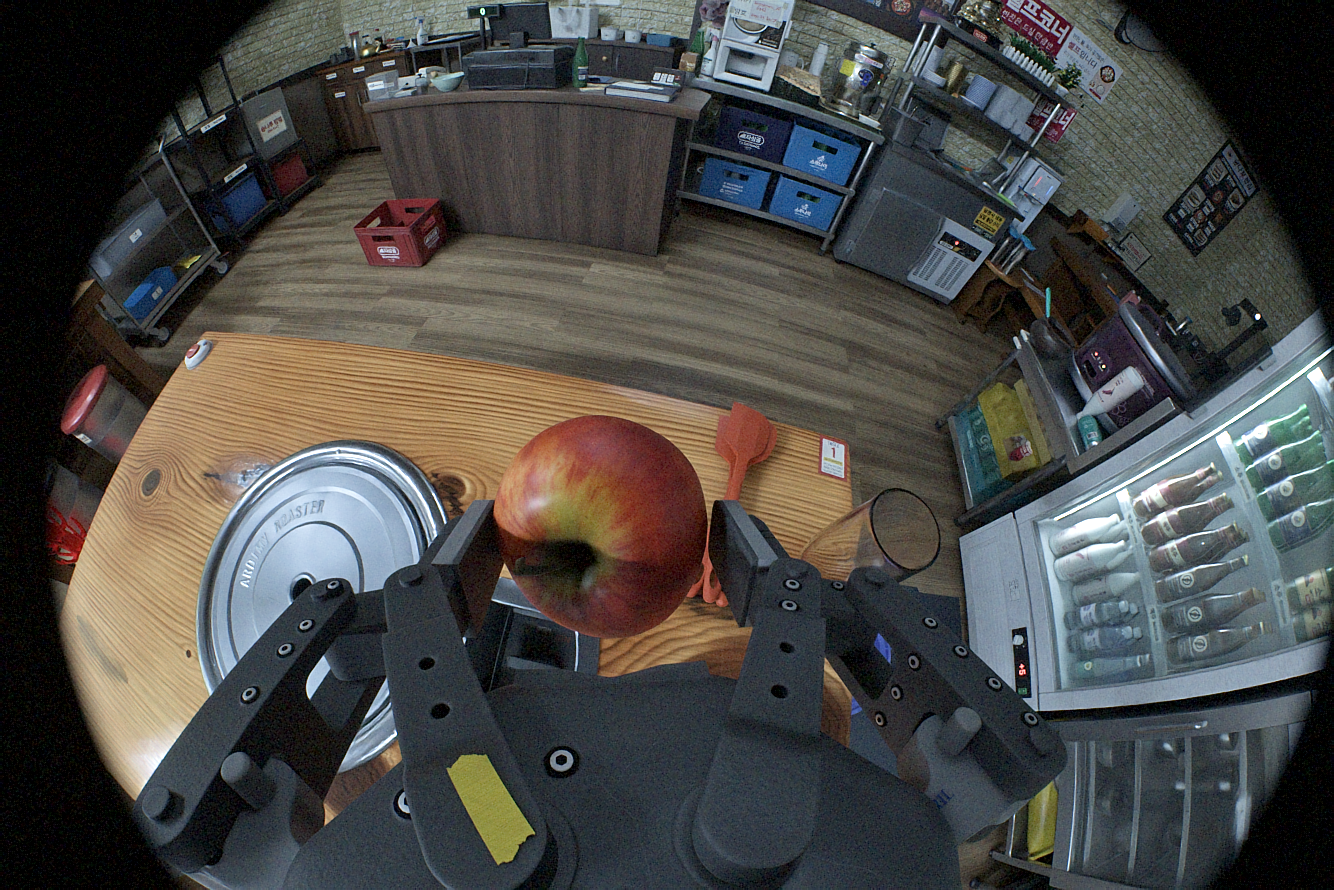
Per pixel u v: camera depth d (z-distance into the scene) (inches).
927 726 2.16
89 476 24.76
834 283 77.98
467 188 55.89
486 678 13.34
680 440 18.05
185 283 39.77
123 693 6.14
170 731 6.83
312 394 15.28
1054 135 45.38
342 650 2.24
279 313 48.88
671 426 18.30
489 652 13.56
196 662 8.68
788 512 17.48
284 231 59.68
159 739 6.37
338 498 13.48
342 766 9.25
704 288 67.63
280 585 11.24
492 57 36.25
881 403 63.19
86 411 17.06
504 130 46.52
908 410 64.06
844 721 13.82
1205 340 64.20
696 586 14.86
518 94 40.67
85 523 18.18
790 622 2.43
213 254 44.43
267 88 40.16
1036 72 36.86
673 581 3.89
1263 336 42.69
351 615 2.30
